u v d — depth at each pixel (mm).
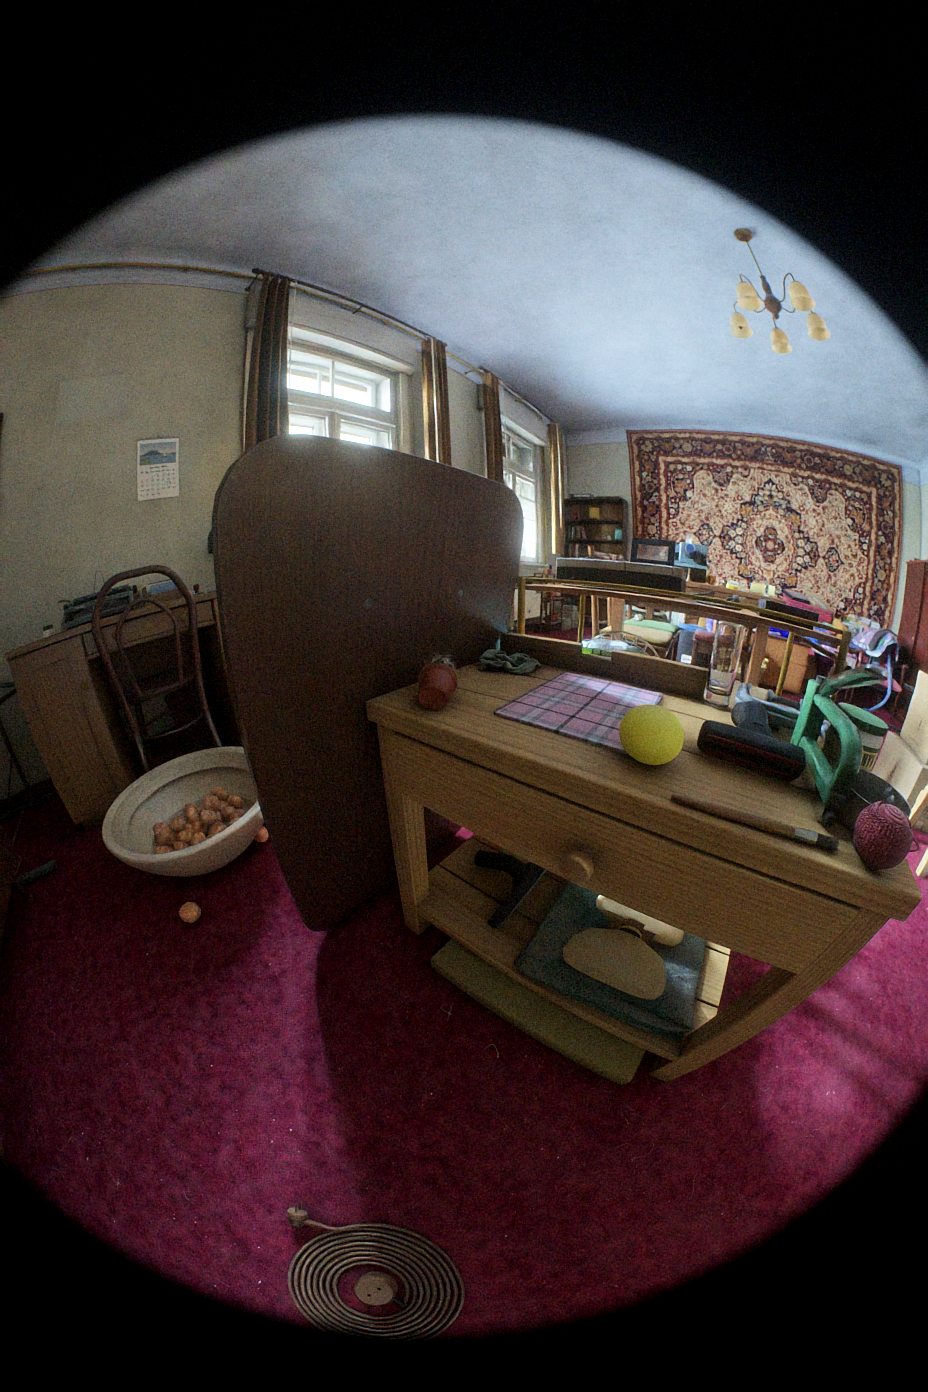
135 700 979
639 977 386
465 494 448
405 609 472
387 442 2112
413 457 355
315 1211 157
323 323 1201
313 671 404
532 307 1366
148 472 1081
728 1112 206
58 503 797
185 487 1265
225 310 838
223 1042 415
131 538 1161
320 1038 462
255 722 370
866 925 111
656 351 1537
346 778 532
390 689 522
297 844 506
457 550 493
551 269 907
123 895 697
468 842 809
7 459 476
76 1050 267
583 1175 201
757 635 956
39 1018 277
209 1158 196
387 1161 257
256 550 285
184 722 1462
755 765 261
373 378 1876
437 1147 282
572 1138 267
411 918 677
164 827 910
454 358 2114
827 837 154
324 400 1617
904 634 1294
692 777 274
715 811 219
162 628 1019
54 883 655
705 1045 250
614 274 803
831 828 170
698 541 3323
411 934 696
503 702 465
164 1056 348
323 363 1561
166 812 976
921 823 472
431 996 555
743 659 1446
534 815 344
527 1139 281
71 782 836
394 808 550
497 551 566
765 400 1494
